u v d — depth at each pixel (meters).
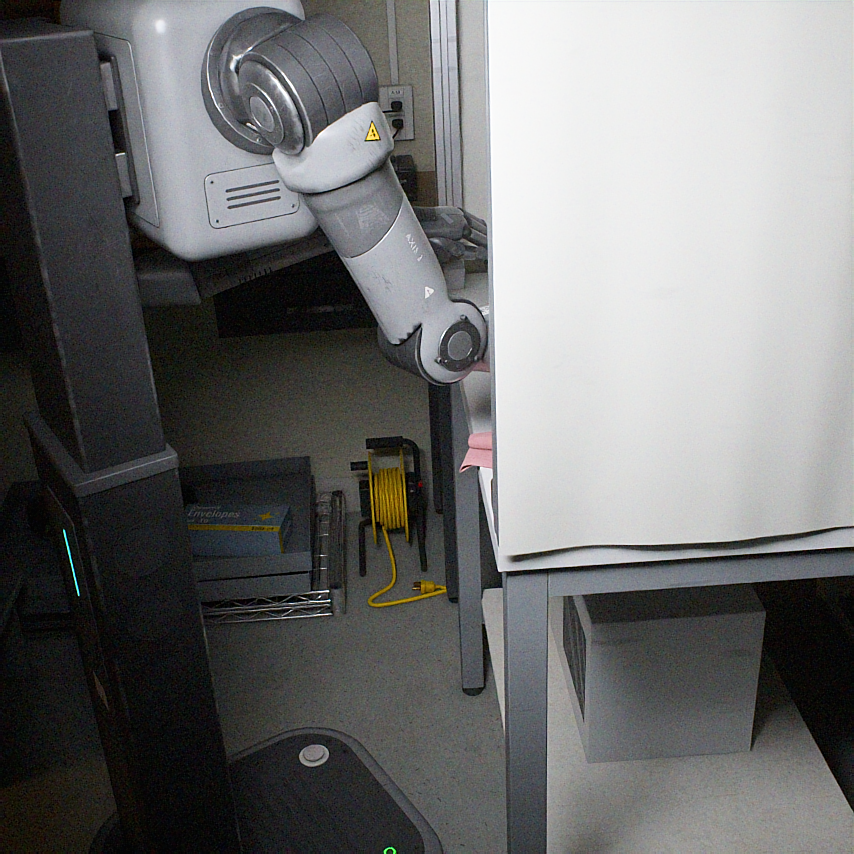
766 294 0.962
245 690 2.252
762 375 0.996
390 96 2.387
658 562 1.113
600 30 0.860
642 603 1.618
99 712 1.383
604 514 1.064
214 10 0.961
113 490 1.114
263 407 2.740
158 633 1.207
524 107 0.881
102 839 1.588
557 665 1.919
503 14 0.851
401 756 2.059
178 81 0.962
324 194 0.962
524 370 0.983
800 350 0.989
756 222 0.933
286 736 1.765
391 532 2.780
